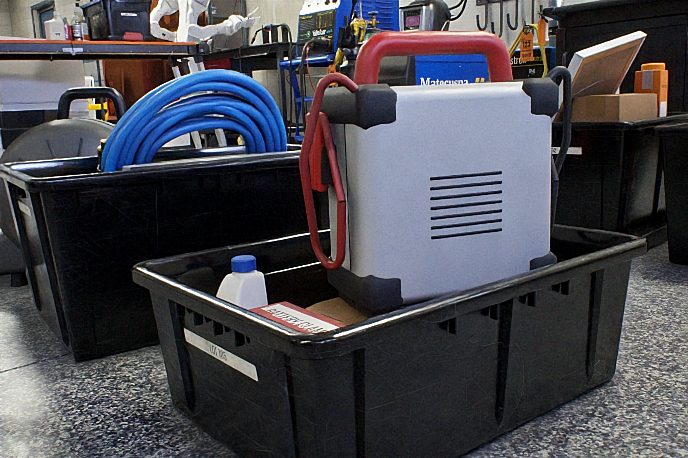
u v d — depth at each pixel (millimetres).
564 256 1010
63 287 1076
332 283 921
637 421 838
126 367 1089
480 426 779
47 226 1051
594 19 2794
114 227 1099
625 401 893
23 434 876
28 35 11558
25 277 1644
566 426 833
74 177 1035
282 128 1431
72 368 1095
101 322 1113
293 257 1037
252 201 1226
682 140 1478
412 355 681
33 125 1602
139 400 963
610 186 1645
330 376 617
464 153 823
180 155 1551
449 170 819
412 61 3375
